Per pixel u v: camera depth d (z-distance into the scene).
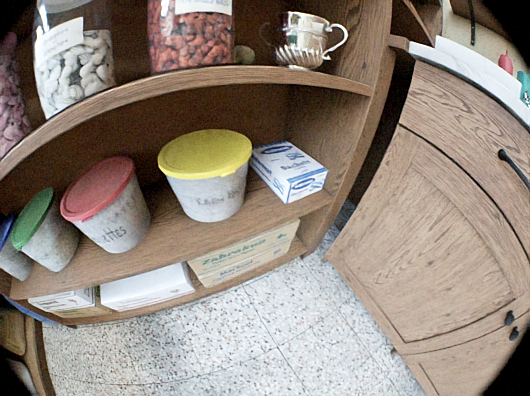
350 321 0.532
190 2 0.095
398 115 0.584
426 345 0.216
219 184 0.352
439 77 0.140
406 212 0.326
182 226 0.379
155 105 0.350
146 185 0.481
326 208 0.522
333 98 0.357
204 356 0.432
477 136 0.114
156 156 0.443
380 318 0.429
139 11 0.156
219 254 0.445
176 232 0.366
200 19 0.119
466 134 0.137
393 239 0.377
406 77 0.429
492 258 0.096
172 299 0.510
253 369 0.408
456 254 0.195
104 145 0.333
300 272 0.719
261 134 0.569
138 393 0.231
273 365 0.421
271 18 0.196
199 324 0.528
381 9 0.123
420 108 0.213
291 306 0.604
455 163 0.185
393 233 0.374
